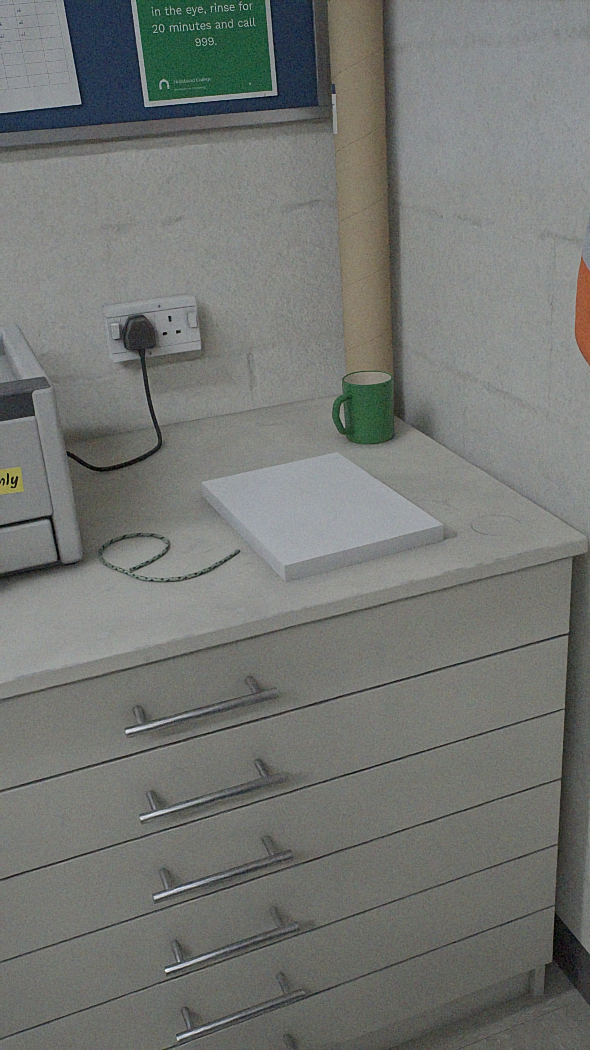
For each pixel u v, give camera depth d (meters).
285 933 1.227
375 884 1.314
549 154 1.196
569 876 1.517
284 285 1.694
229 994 1.292
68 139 1.474
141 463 1.542
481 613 1.209
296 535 1.216
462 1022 1.529
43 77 1.435
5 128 1.444
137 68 1.477
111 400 1.660
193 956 1.246
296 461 1.444
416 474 1.427
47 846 1.109
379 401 1.522
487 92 1.292
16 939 1.140
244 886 1.234
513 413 1.394
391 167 1.588
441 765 1.278
